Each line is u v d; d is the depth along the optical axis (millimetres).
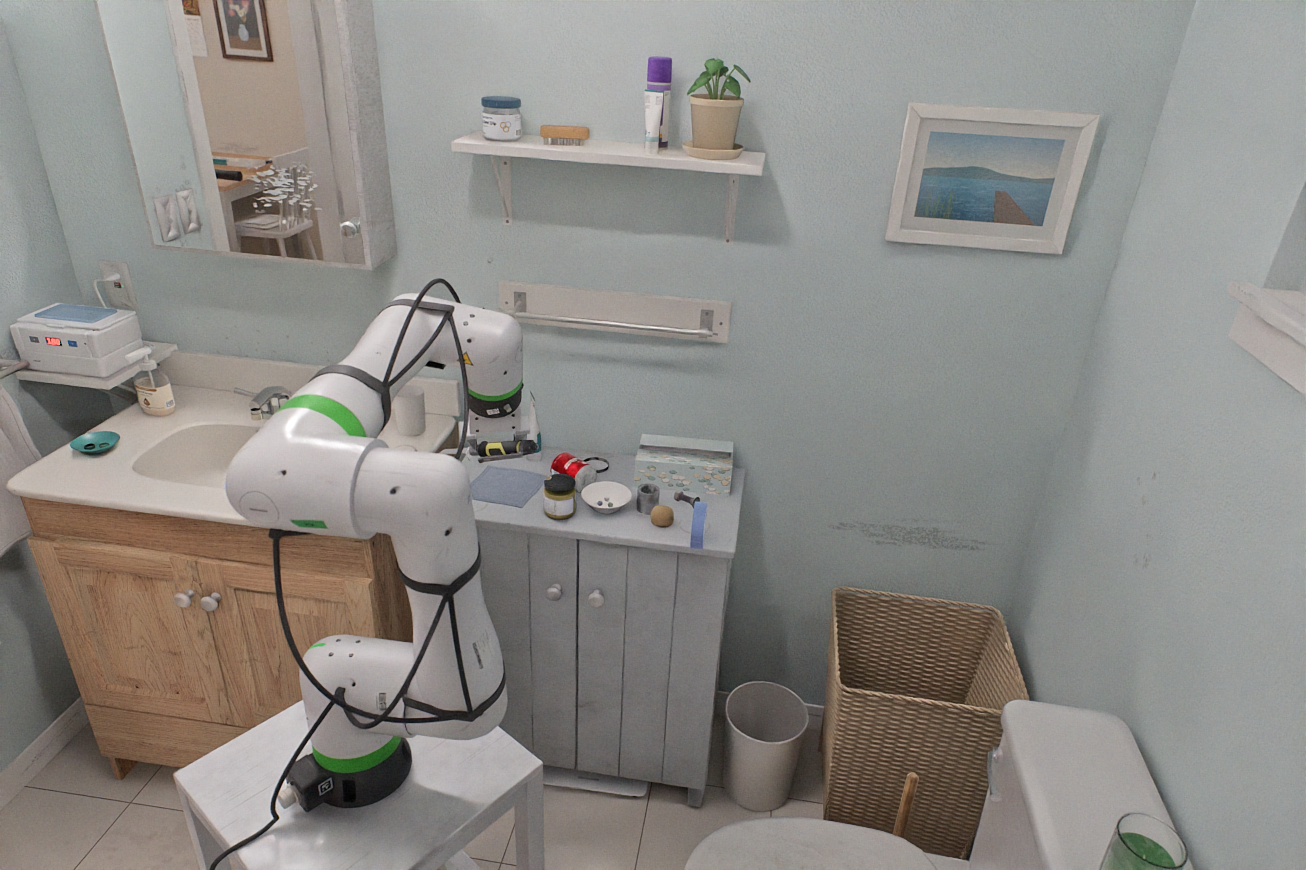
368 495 1007
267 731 1465
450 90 1762
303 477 1005
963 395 1890
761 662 2314
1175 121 1528
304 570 1737
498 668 1240
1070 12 1541
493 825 2067
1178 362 1412
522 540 1818
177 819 2048
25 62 1872
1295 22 1202
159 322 2116
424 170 1845
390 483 1006
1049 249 1703
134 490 1723
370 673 1259
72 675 2228
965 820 1959
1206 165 1398
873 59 1620
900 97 1642
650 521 1819
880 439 1967
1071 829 1215
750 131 1709
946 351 1851
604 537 1767
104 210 2002
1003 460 1945
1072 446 1830
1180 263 1445
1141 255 1600
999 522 2017
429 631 1069
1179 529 1348
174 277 2054
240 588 1765
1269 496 1129
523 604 1897
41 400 2034
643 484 1856
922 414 1924
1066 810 1243
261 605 1780
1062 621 1779
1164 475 1415
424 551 1040
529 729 2069
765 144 1716
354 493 1009
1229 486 1224
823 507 2070
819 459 2014
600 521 1810
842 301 1836
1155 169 1585
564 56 1699
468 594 1121
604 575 1827
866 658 2178
